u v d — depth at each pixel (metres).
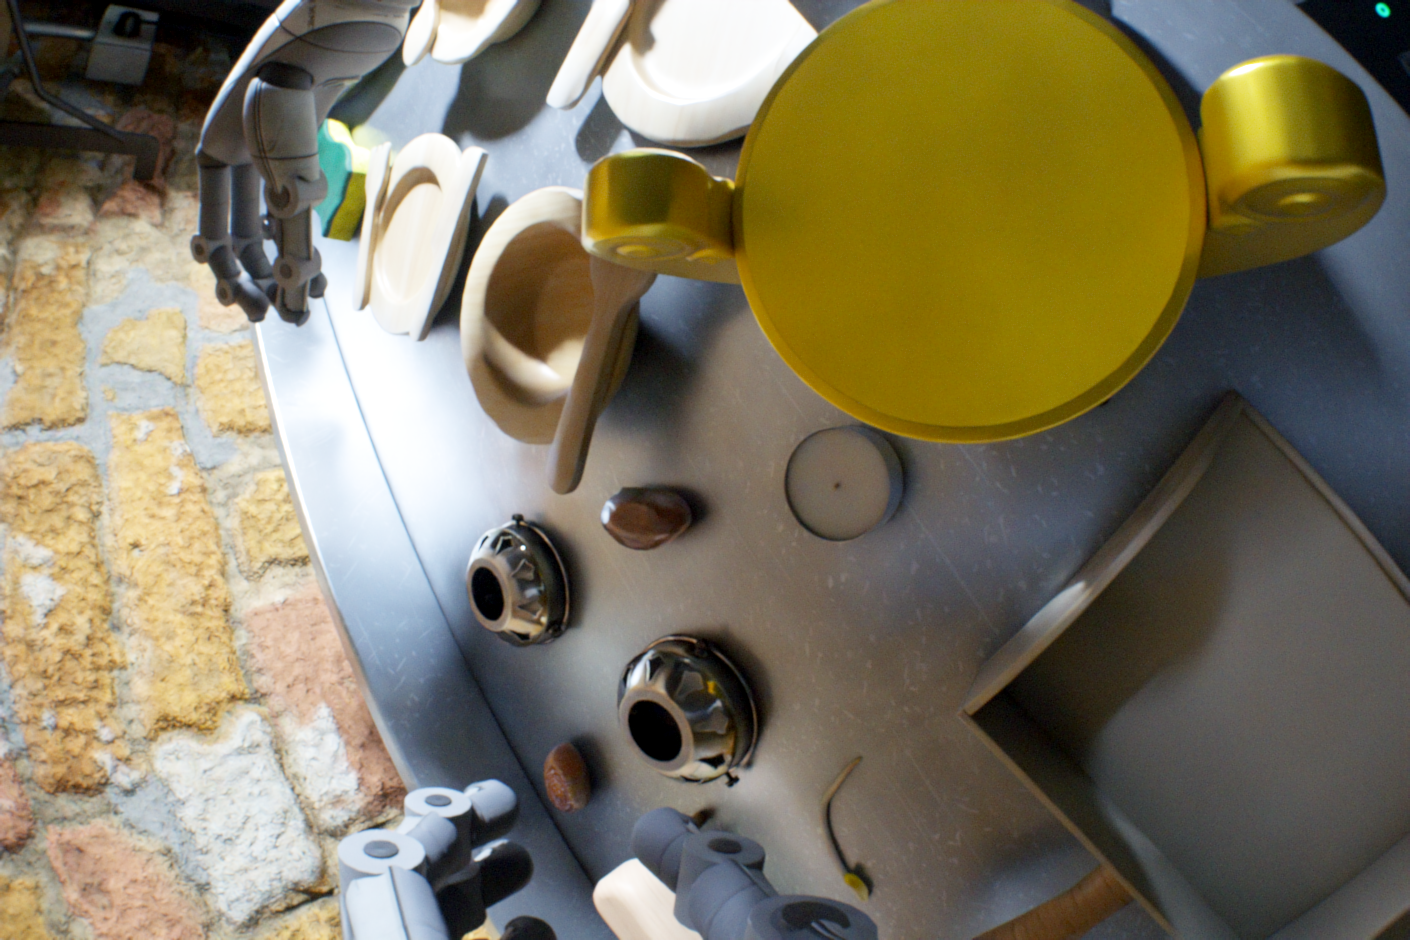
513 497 0.321
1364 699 0.103
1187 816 0.137
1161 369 0.146
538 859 0.305
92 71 0.442
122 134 0.394
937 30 0.060
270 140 0.199
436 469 0.367
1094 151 0.052
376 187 0.371
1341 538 0.111
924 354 0.067
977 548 0.185
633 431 0.268
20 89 0.357
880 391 0.070
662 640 0.262
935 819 0.194
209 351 0.420
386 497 0.400
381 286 0.381
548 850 0.313
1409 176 0.085
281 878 0.242
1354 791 0.100
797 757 0.229
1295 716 0.118
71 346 0.323
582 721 0.304
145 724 0.248
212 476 0.374
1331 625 0.112
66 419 0.297
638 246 0.075
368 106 0.422
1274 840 0.116
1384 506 0.103
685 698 0.229
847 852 0.216
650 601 0.269
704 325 0.242
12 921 0.125
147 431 0.340
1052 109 0.054
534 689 0.325
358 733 0.335
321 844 0.280
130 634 0.271
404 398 0.388
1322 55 0.096
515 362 0.286
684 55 0.232
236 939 0.211
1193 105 0.128
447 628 0.370
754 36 0.212
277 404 0.380
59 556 0.250
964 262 0.063
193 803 0.236
